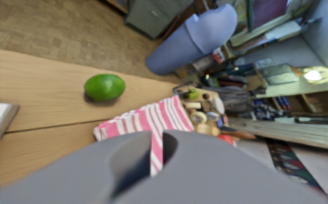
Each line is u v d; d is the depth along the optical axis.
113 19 1.101
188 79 2.067
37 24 0.624
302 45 2.009
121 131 0.140
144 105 0.205
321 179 0.402
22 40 0.556
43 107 0.107
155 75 1.315
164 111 0.227
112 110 0.156
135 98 0.195
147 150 0.062
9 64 0.100
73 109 0.123
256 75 2.314
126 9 1.115
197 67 1.592
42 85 0.111
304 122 1.205
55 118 0.110
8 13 0.551
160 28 1.279
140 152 0.054
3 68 0.096
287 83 2.117
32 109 0.101
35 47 0.584
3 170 0.081
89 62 0.773
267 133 0.676
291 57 2.105
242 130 0.781
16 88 0.098
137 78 0.215
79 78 0.139
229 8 0.619
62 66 0.129
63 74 0.127
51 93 0.114
